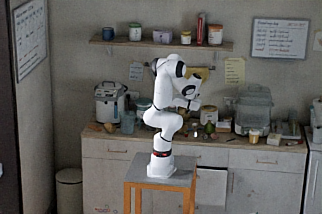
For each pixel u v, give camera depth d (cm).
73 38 466.7
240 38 449.8
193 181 411.9
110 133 443.9
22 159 424.4
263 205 442.6
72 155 502.1
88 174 452.5
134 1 450.5
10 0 382.7
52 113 490.4
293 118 451.6
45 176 482.5
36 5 430.0
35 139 450.6
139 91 474.7
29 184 443.6
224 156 433.1
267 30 444.1
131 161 444.1
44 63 460.7
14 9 387.6
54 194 512.2
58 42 469.4
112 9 454.8
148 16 453.0
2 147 408.1
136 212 427.9
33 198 455.4
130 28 445.6
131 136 439.5
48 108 478.4
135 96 475.6
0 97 395.4
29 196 445.5
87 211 463.8
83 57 471.0
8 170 413.7
